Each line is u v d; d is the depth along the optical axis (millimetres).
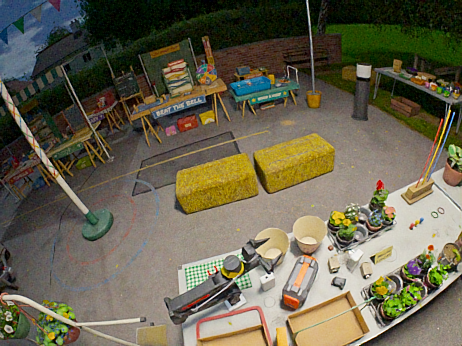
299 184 2416
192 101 3548
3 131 4968
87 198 3093
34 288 1832
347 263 950
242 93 3721
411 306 630
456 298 1025
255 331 802
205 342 793
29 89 2439
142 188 2966
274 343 749
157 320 1511
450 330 879
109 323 751
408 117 3085
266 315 853
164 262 1960
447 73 4379
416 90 3962
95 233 2300
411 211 1057
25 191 4083
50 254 2256
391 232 1002
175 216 2415
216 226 2195
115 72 5392
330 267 931
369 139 2803
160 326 1402
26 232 2746
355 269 915
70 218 2784
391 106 3389
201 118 4078
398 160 2353
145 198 2776
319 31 6434
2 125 5184
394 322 667
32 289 1821
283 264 1034
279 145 2476
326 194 2217
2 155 5227
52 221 2821
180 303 705
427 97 3612
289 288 787
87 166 3996
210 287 731
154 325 1478
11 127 5081
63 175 3809
